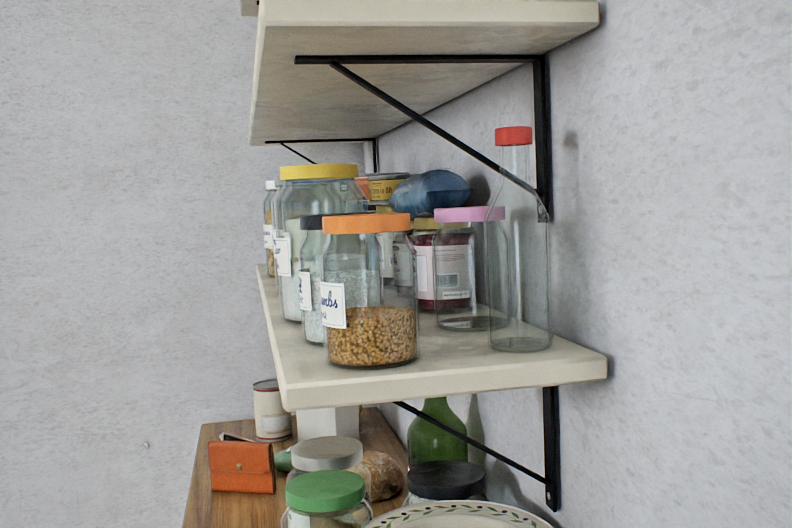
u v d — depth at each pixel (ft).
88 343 5.373
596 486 2.076
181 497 5.576
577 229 2.099
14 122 5.177
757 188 1.353
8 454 5.320
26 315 5.279
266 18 1.695
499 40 1.979
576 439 2.188
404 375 1.823
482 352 2.028
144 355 5.454
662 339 1.697
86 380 5.388
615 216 1.879
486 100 2.799
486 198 2.868
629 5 1.751
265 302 3.272
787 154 1.273
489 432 3.004
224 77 5.427
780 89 1.281
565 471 2.280
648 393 1.772
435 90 2.871
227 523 3.679
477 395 3.137
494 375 1.862
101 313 5.376
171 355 5.491
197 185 5.443
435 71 2.431
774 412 1.344
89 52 5.239
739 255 1.414
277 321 2.711
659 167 1.667
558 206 2.216
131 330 5.424
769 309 1.341
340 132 4.495
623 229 1.843
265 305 3.194
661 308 1.694
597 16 1.849
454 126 3.235
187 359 5.515
